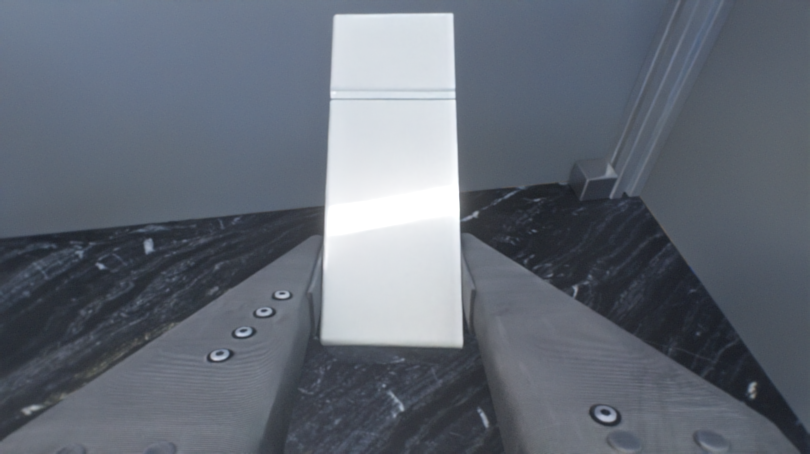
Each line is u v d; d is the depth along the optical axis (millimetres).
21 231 585
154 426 82
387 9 488
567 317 112
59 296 541
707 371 519
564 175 689
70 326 518
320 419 468
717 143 549
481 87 568
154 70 487
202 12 459
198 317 114
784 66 466
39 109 492
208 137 547
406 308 140
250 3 461
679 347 536
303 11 475
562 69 572
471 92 570
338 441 456
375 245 144
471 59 542
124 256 579
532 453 80
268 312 114
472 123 600
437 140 153
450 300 140
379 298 140
